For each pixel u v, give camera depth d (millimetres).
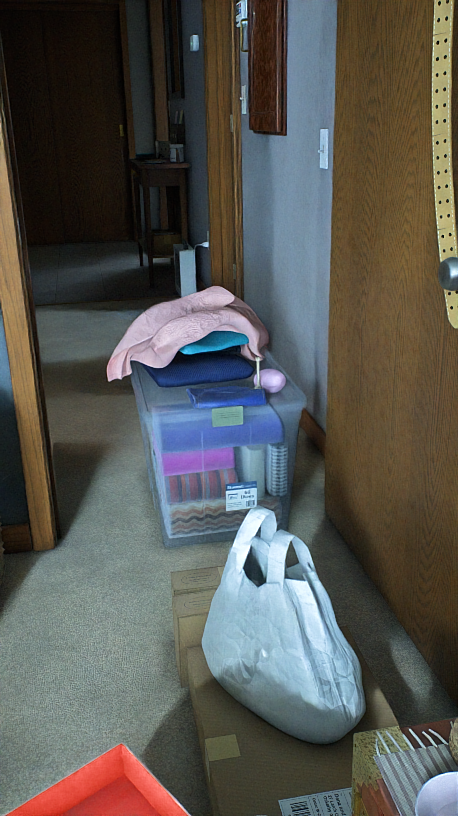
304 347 2746
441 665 1519
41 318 4511
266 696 1286
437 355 1405
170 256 5229
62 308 4742
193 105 4733
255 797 1182
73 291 5209
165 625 1752
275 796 1183
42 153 6831
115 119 6895
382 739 800
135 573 1955
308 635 1251
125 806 824
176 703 1520
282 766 1236
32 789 1337
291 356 2938
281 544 1253
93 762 828
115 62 6735
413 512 1581
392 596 1744
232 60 4117
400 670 1597
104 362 3666
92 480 2465
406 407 1565
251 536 1282
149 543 2091
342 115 1773
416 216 1439
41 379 1955
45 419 1995
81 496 2362
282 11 2606
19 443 1963
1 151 1704
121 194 7130
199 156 4683
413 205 1447
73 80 6718
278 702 1271
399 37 1445
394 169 1517
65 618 1786
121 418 2972
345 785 1199
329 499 2150
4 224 1758
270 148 2972
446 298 1309
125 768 858
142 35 6648
